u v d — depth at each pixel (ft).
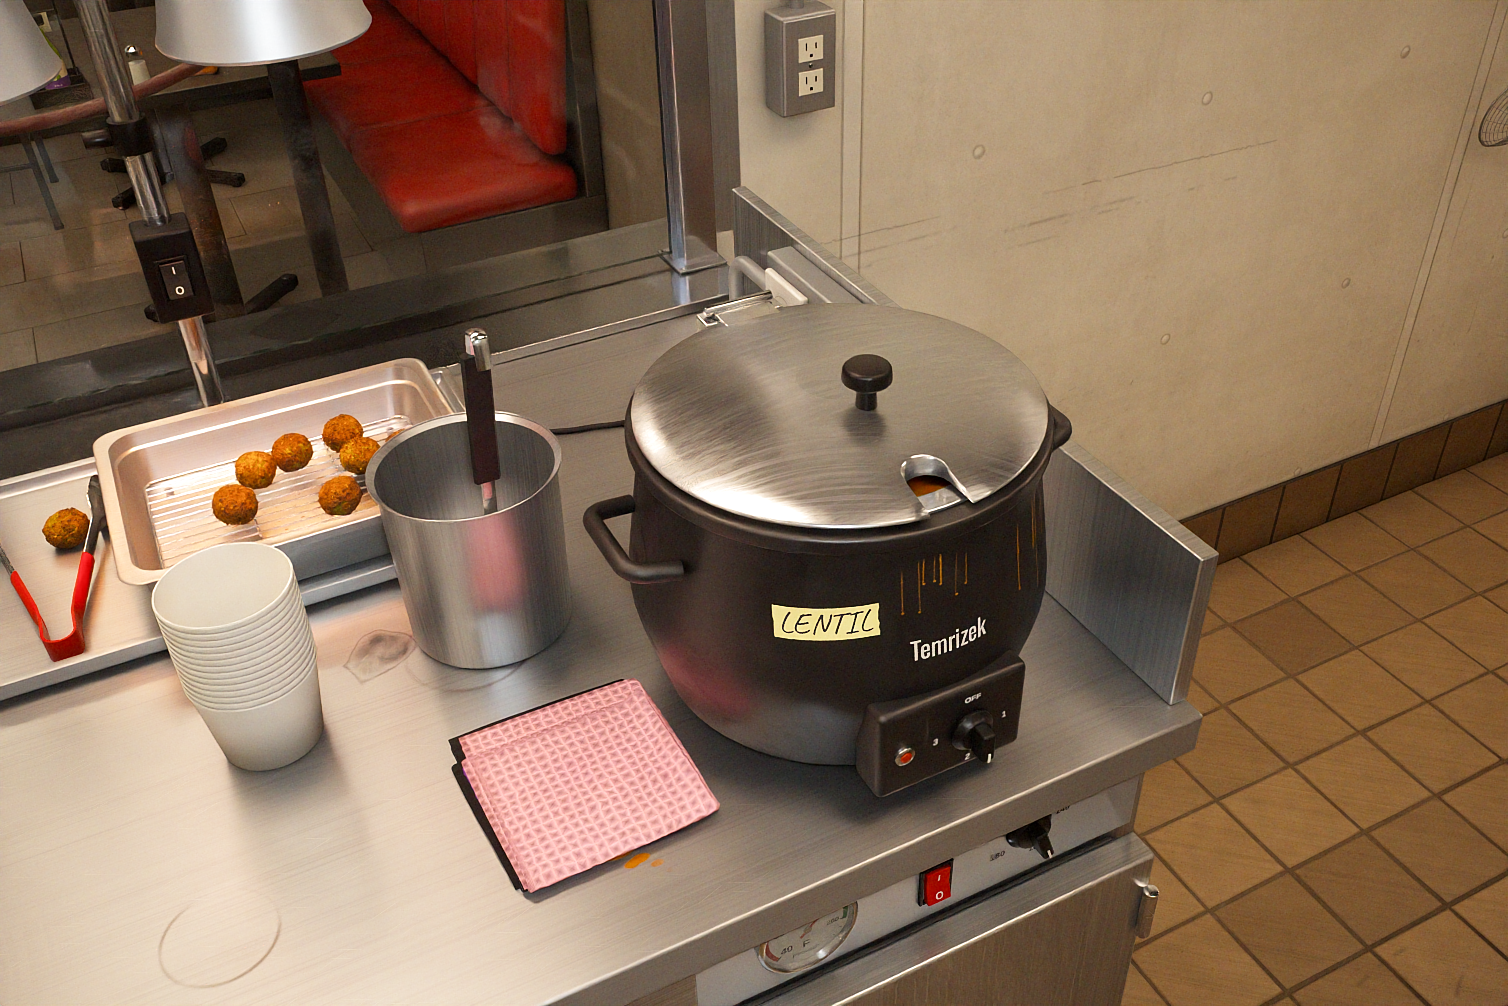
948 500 2.915
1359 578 8.592
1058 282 6.771
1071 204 6.535
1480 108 7.558
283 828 3.298
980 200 6.264
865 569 2.895
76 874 3.202
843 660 3.007
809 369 3.213
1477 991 6.200
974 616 3.056
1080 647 3.739
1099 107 6.297
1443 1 6.973
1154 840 6.950
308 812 3.337
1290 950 6.405
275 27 3.317
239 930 3.061
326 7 3.386
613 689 3.623
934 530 2.849
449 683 3.695
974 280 6.507
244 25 3.296
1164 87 6.414
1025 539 3.120
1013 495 2.944
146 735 3.567
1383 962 6.342
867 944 3.638
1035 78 6.040
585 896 3.110
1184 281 7.192
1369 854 6.841
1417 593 8.450
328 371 4.985
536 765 3.383
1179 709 3.537
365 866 3.197
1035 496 3.141
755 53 5.348
